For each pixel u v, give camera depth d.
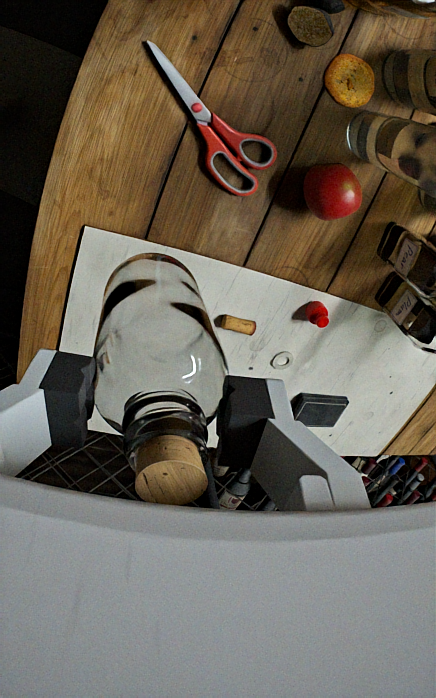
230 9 0.310
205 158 0.402
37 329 0.496
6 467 0.066
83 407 0.091
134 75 0.342
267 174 0.433
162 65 0.334
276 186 0.443
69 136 0.367
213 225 0.460
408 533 0.050
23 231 1.237
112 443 1.168
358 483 0.069
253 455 0.091
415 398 0.725
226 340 0.553
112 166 0.397
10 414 0.072
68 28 0.866
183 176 0.419
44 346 0.513
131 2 0.288
